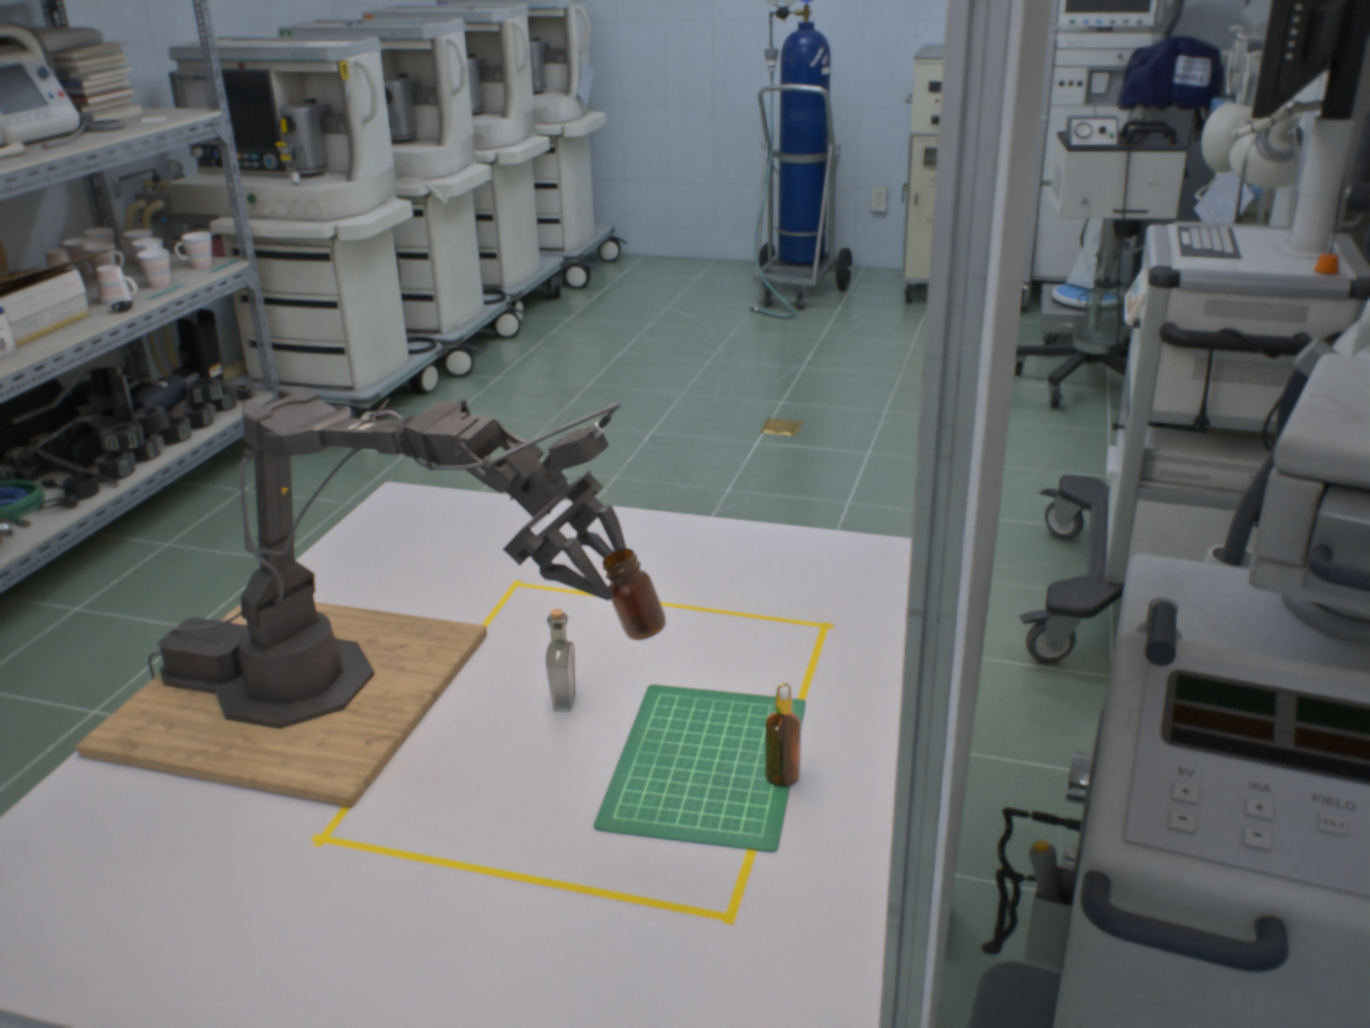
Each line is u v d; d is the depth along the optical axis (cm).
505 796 150.9
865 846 141.2
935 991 97.8
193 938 131.6
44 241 413.6
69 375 430.7
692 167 642.9
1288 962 127.1
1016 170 74.7
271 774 153.2
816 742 158.6
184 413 407.4
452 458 128.7
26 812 150.9
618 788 151.2
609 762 156.2
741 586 194.7
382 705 165.7
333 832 146.0
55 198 416.1
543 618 187.9
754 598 191.3
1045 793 266.7
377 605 192.8
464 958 128.0
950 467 69.0
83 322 359.1
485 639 183.0
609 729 162.4
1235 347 265.5
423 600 193.8
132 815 149.8
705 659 176.5
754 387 489.2
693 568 200.3
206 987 125.6
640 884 136.8
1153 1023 137.9
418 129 495.8
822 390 484.1
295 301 439.9
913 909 84.7
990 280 63.6
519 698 169.3
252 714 163.2
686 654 177.8
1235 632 158.1
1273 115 265.2
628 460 430.1
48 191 412.9
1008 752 279.6
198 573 366.1
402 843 143.9
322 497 410.5
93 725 299.4
